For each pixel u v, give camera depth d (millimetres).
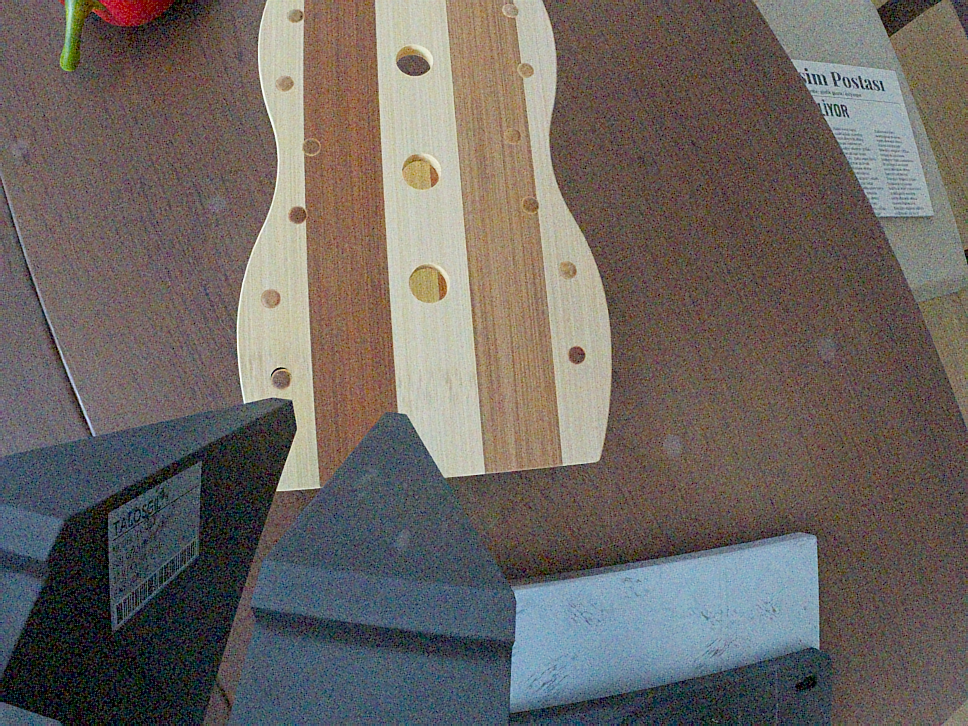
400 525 74
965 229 1291
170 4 263
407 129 205
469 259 203
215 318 270
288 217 195
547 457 199
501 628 56
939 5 1389
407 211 201
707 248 313
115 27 278
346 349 193
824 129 337
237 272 274
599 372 205
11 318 254
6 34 268
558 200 210
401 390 194
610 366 206
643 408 297
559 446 200
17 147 263
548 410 201
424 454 110
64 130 268
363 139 202
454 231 203
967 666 312
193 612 95
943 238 686
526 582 268
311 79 202
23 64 268
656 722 243
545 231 208
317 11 205
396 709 51
